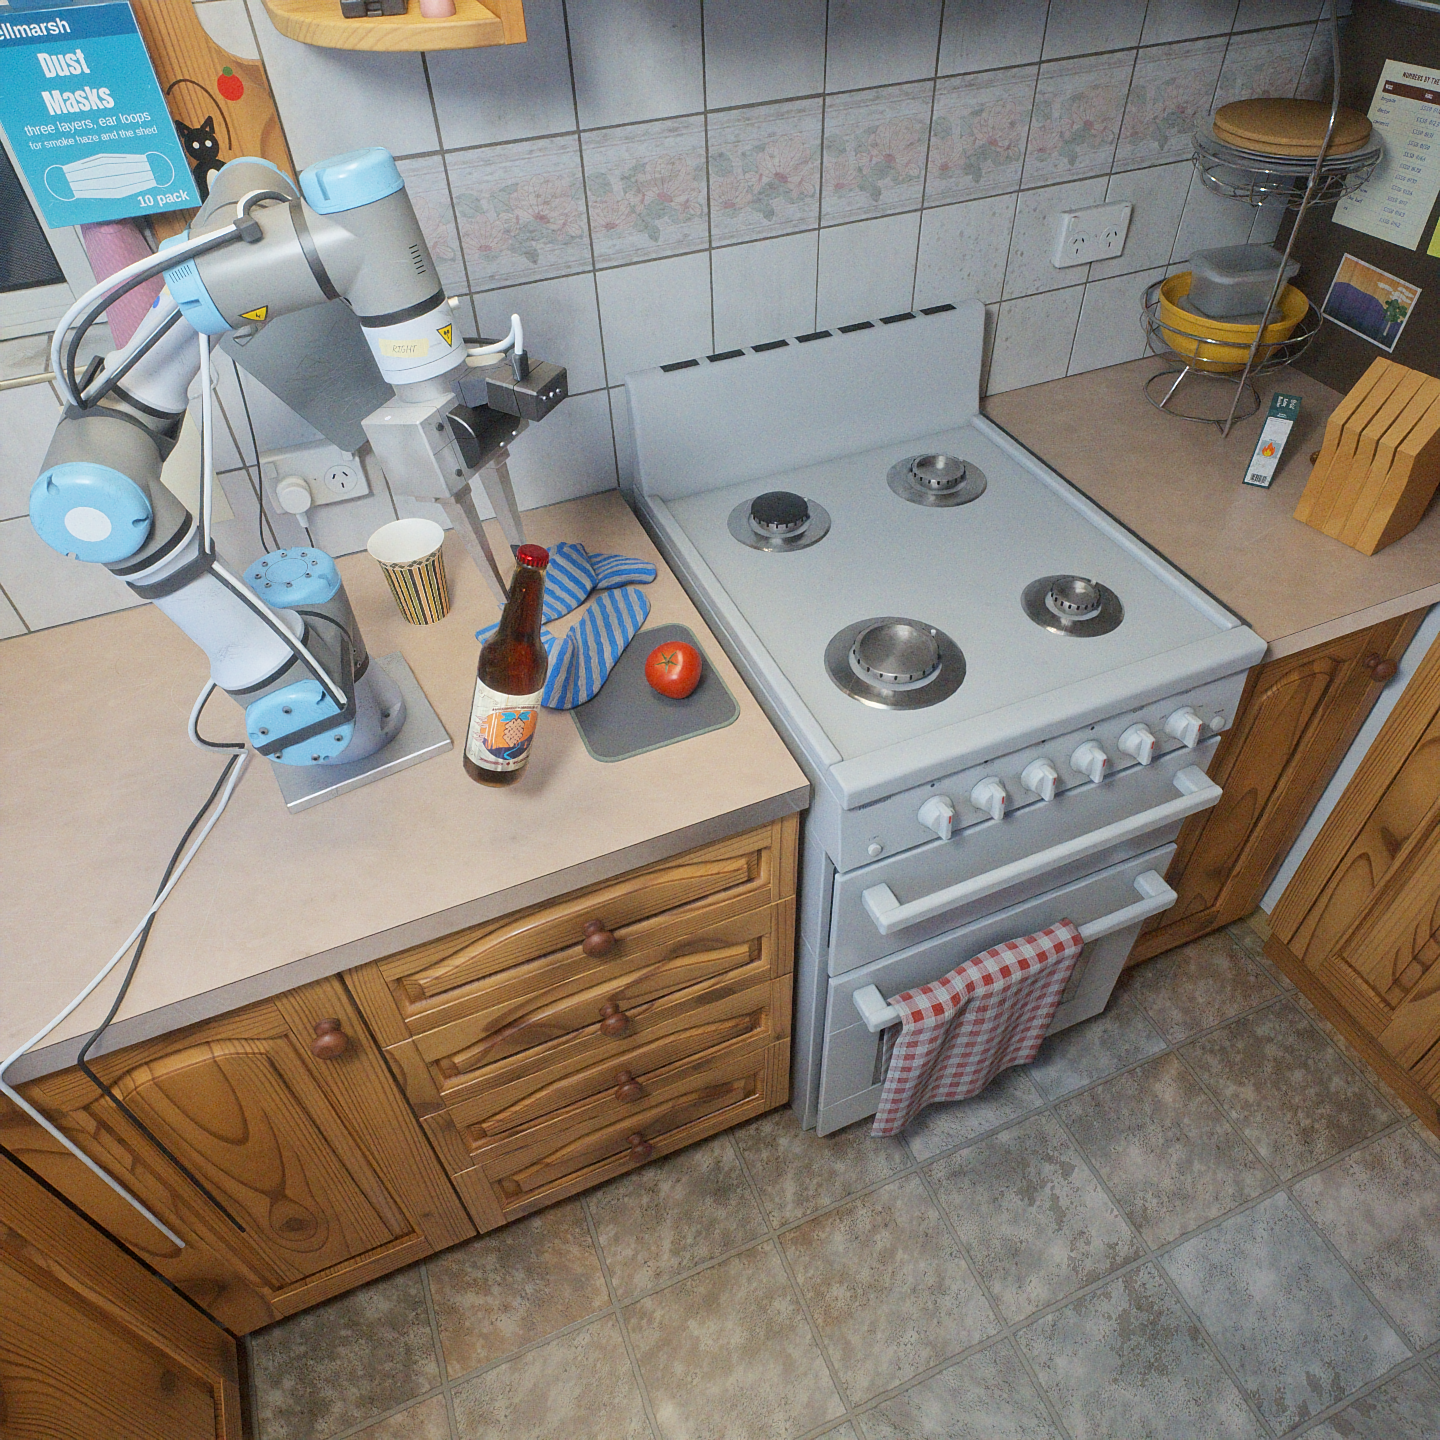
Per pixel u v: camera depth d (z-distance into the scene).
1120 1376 1.441
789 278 1.377
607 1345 1.485
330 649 0.939
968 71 1.292
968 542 1.336
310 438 1.263
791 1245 1.575
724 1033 1.386
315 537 1.349
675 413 1.365
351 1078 1.117
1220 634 1.175
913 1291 1.525
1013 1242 1.569
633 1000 1.240
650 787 1.072
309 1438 1.415
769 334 1.420
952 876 1.228
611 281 1.284
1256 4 1.389
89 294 0.650
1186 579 1.249
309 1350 1.491
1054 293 1.567
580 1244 1.584
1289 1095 1.721
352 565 1.368
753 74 1.193
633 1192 1.637
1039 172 1.423
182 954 0.942
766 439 1.440
